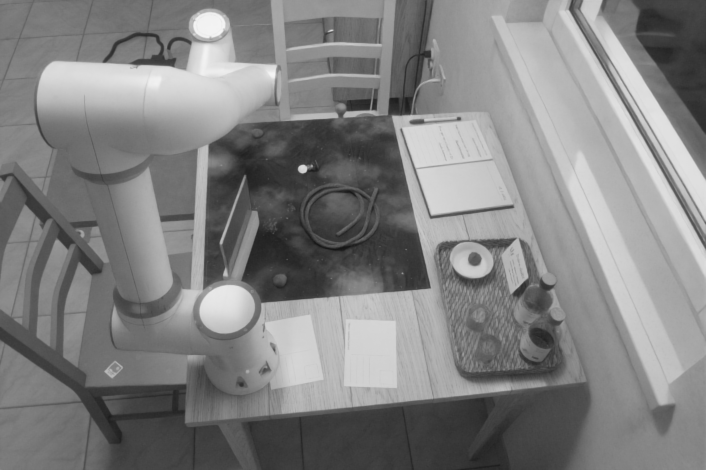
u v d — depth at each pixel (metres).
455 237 1.363
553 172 1.232
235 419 1.099
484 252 1.305
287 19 1.758
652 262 1.071
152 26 3.041
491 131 1.577
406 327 1.221
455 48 1.959
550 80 1.371
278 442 1.806
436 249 1.305
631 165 1.124
